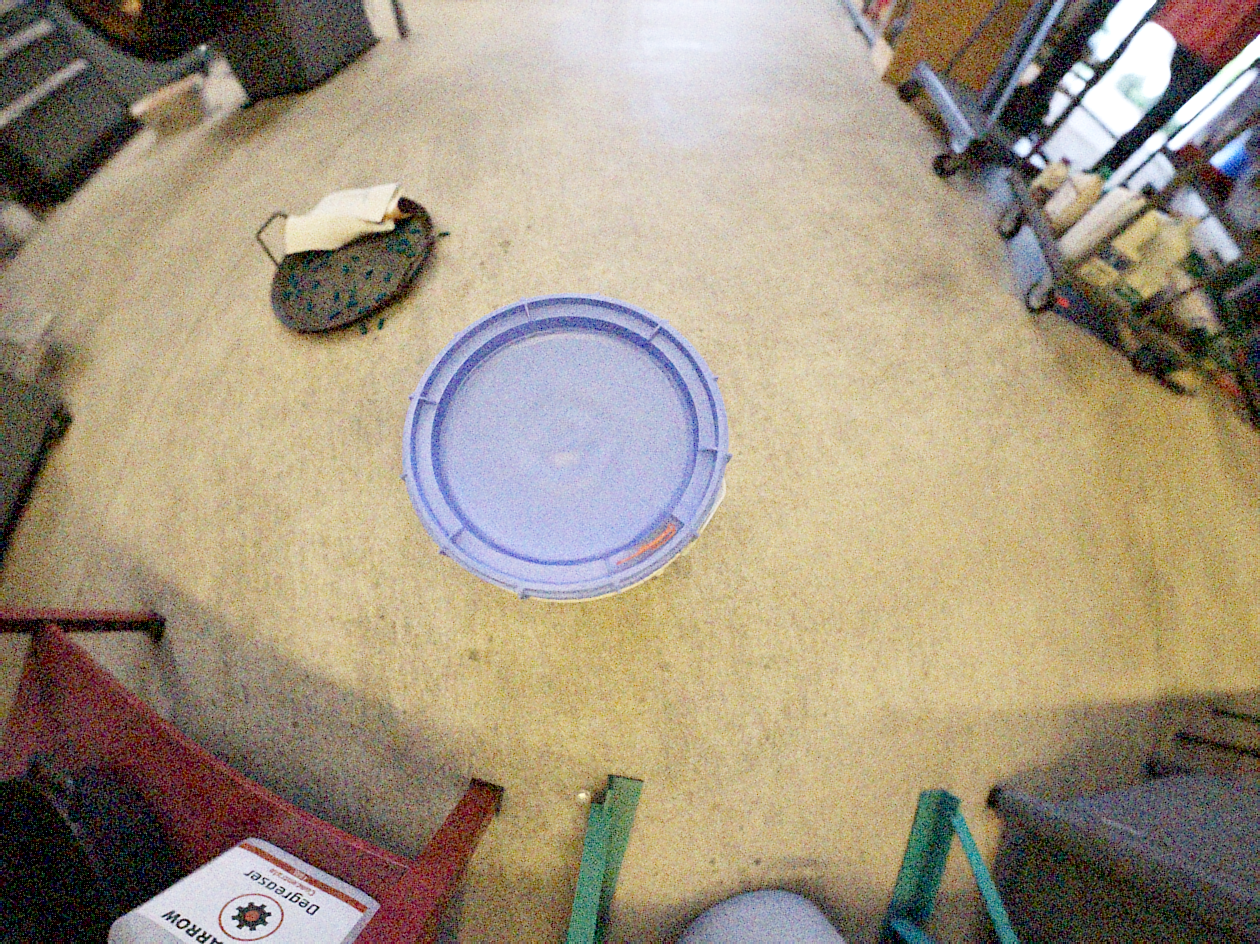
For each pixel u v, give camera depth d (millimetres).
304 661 487
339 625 514
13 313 491
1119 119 2999
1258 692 512
